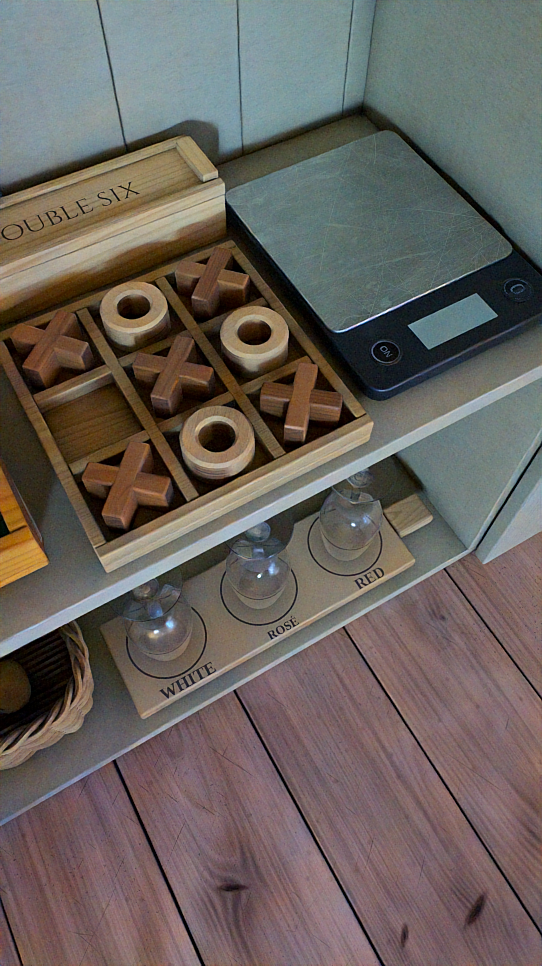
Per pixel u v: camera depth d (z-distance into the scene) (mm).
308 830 753
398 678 831
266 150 595
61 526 425
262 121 577
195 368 441
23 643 405
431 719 808
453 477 767
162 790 771
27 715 716
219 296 489
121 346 472
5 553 369
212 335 480
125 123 517
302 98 580
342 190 542
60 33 449
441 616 867
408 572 800
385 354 467
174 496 420
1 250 475
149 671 717
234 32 507
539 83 446
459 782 777
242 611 748
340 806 764
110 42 468
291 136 604
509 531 750
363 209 532
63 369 465
